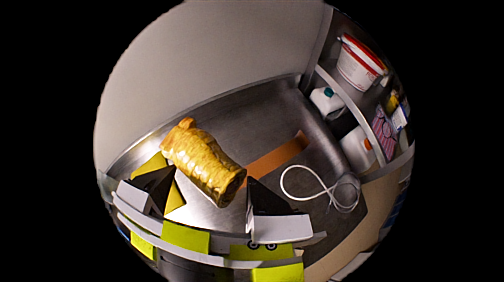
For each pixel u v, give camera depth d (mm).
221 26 209
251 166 403
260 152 420
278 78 436
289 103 495
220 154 140
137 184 83
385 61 275
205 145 132
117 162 301
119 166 324
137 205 64
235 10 173
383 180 1281
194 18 151
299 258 61
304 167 403
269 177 394
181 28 159
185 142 126
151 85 245
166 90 292
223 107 439
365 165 430
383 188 1232
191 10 120
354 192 378
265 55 355
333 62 435
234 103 449
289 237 76
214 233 85
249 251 71
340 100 569
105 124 178
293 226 84
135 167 372
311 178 396
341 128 781
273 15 216
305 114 481
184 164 126
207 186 126
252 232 82
